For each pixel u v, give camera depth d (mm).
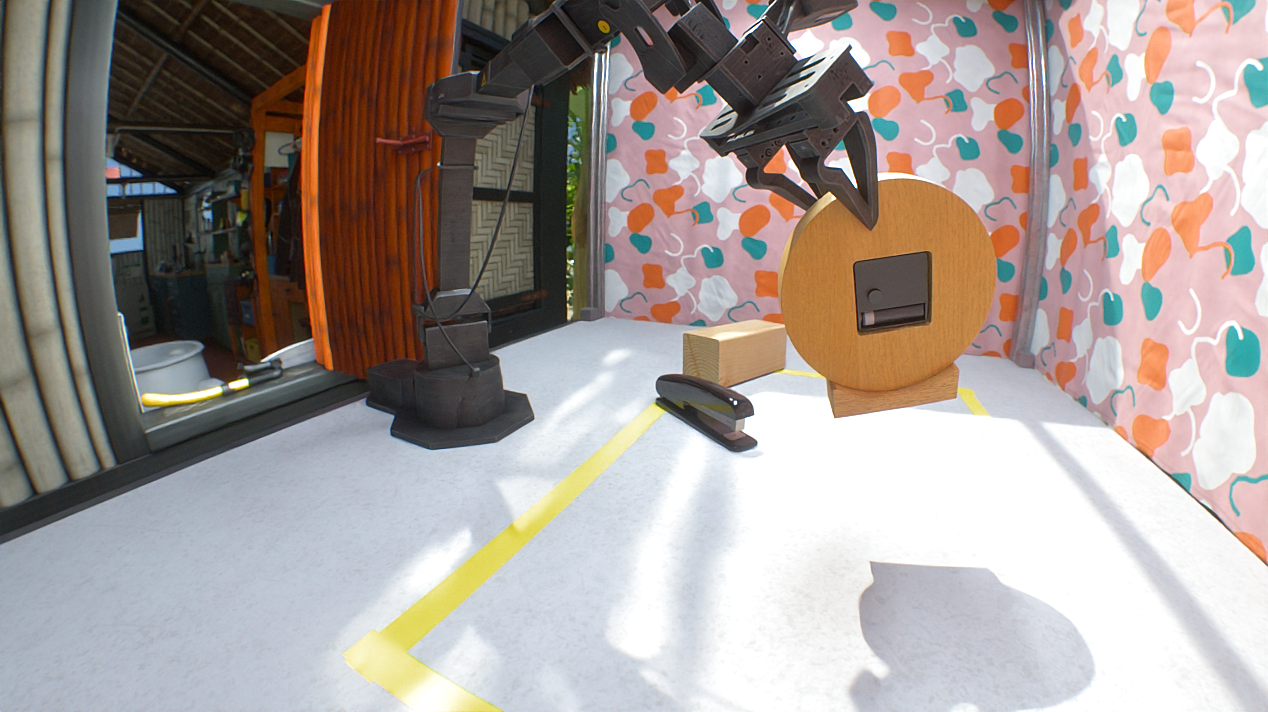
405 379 596
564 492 445
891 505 424
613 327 1230
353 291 972
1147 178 483
